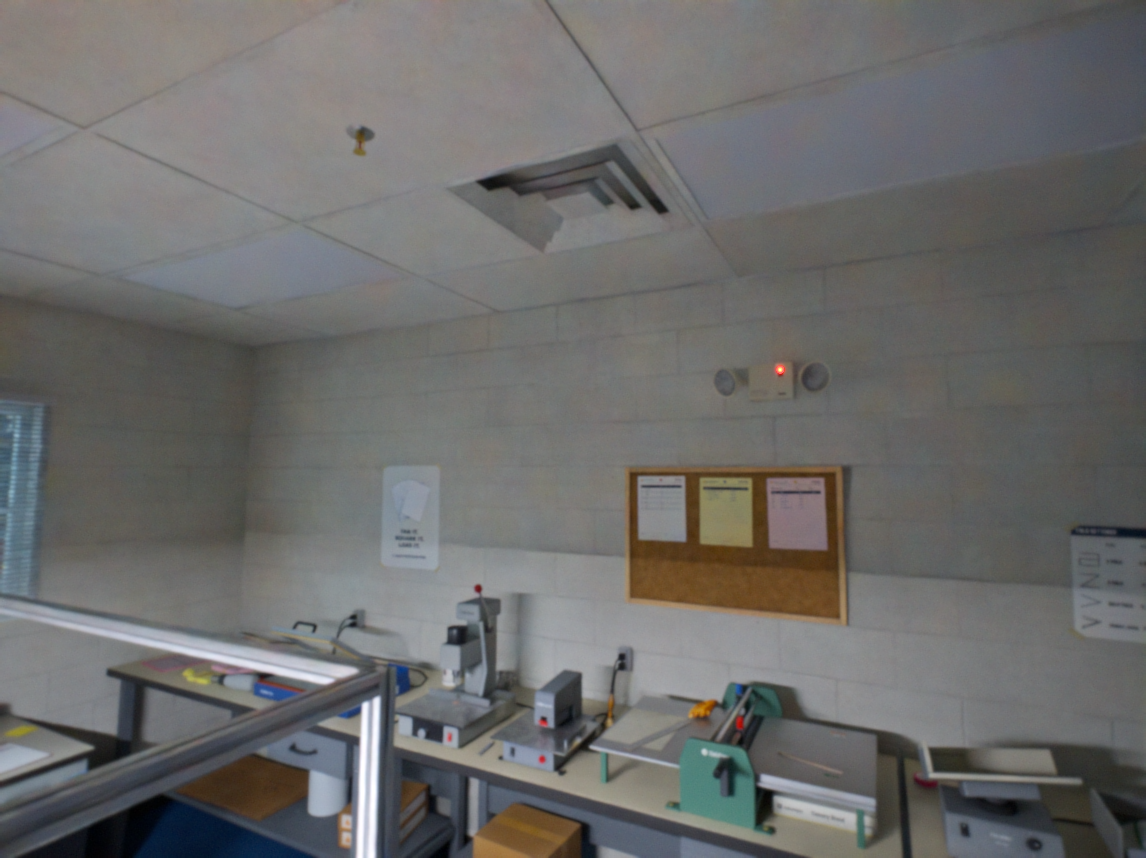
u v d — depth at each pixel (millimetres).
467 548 3100
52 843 1812
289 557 3686
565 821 2509
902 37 1168
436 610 3156
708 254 2300
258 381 3952
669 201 1887
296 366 3798
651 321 2746
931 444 2212
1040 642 2023
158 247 2263
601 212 1947
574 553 2825
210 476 3705
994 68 1255
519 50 1209
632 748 1946
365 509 3438
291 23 1140
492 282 2645
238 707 2631
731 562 2487
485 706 2351
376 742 760
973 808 1630
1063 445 2038
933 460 2205
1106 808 1569
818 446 2385
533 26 1144
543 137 1517
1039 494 2057
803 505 2380
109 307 3071
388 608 3303
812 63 1242
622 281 2621
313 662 820
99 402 3189
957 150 1568
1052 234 2084
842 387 2363
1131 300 1989
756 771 1799
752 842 1652
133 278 2623
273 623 3703
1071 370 2045
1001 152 1576
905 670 2191
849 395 2349
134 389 3342
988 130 1478
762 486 2457
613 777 2000
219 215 1982
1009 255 2151
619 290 2747
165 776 536
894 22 1130
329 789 2912
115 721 3205
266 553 3783
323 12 1112
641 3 1088
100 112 1423
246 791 3086
